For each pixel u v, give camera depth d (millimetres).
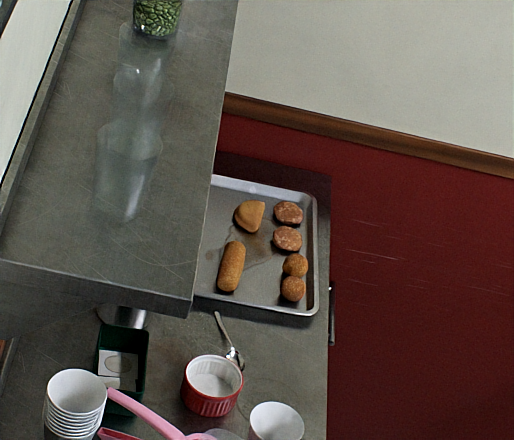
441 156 2269
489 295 2494
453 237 2403
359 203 2364
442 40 2121
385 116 2230
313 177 2292
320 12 2102
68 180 1323
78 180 1327
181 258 1266
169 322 1897
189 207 1335
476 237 2399
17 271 1210
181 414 1755
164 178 1365
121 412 1720
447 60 2146
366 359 2638
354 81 2186
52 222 1262
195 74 1550
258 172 2263
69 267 1215
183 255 1270
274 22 2120
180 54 1580
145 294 1218
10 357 1702
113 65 1522
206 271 2009
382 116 2231
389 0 2078
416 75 2170
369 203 2362
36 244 1230
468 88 2180
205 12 1681
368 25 2111
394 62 2156
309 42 2141
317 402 1837
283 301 1996
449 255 2433
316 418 1811
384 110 2222
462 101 2198
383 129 2241
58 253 1227
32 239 1235
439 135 2249
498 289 2482
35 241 1233
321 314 1995
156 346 1850
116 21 1607
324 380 1877
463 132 2241
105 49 1547
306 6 2096
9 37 1052
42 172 1323
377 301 2526
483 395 2685
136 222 1294
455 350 2602
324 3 2090
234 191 2198
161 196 1339
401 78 2176
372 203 2362
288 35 2135
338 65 2167
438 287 2490
